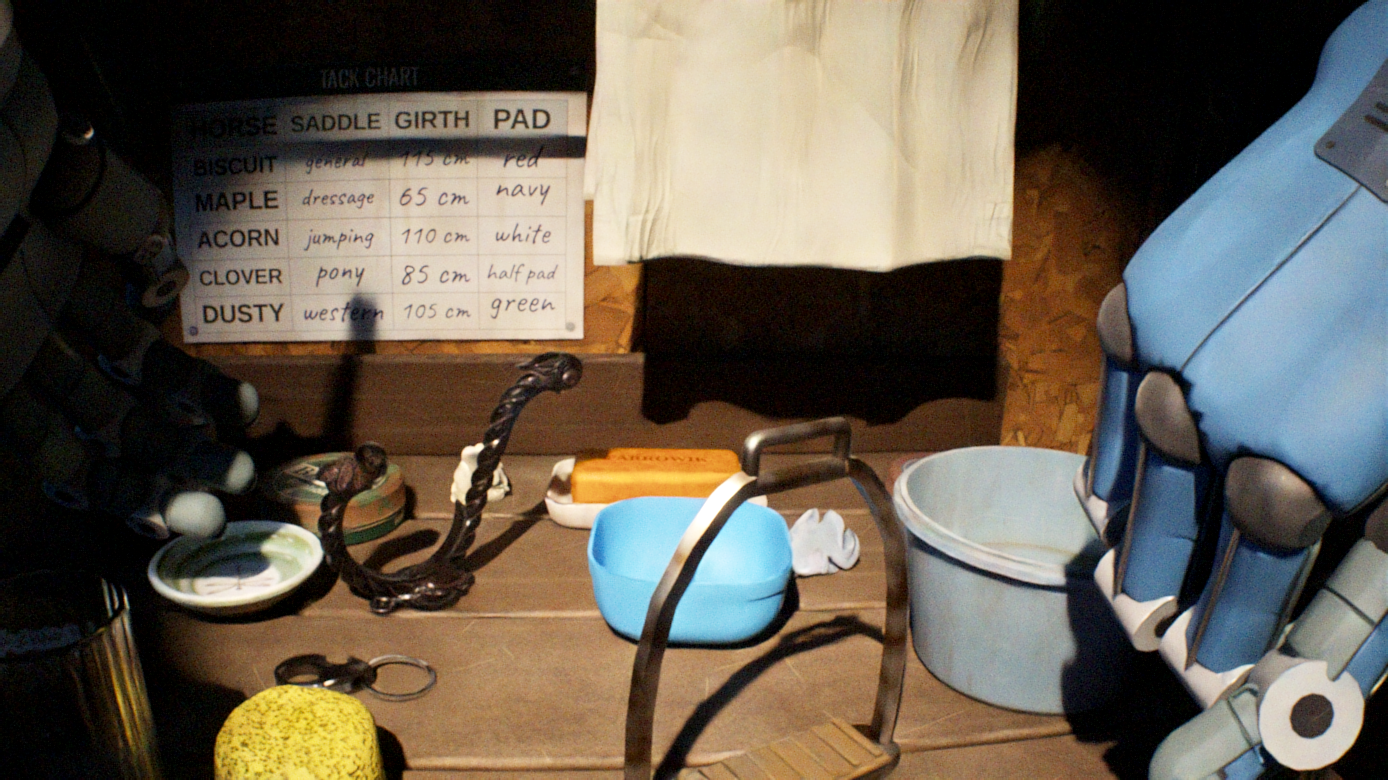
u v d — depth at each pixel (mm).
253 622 471
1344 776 976
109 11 536
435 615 496
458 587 517
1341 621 208
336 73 627
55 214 336
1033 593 385
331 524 470
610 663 457
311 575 481
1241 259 229
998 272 728
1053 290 737
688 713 420
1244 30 614
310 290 673
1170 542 263
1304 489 202
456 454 709
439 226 669
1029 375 758
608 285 702
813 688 441
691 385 710
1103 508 305
